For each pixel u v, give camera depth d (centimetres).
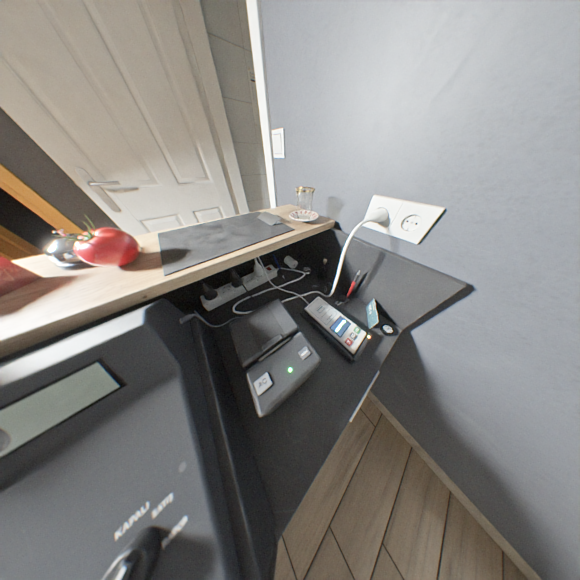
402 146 26.5
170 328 21.4
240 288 47.5
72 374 14.1
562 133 15.9
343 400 28.4
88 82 62.5
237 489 15.1
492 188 21.0
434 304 30.8
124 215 90.1
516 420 31.3
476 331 30.0
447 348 36.2
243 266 53.5
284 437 24.5
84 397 14.4
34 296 19.3
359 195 36.8
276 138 49.9
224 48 91.0
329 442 24.2
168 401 16.4
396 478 62.4
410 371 49.6
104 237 21.1
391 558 49.9
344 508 56.8
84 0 54.7
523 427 30.8
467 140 20.9
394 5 20.7
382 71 24.4
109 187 80.8
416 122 23.9
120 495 12.3
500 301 25.3
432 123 22.7
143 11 62.6
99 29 58.9
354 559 49.6
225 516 13.4
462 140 21.2
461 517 55.7
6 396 12.2
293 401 28.2
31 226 153.7
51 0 51.1
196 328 29.1
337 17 25.9
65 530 11.1
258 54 40.6
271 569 13.9
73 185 83.3
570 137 15.7
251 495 16.7
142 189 89.4
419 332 40.4
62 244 22.2
